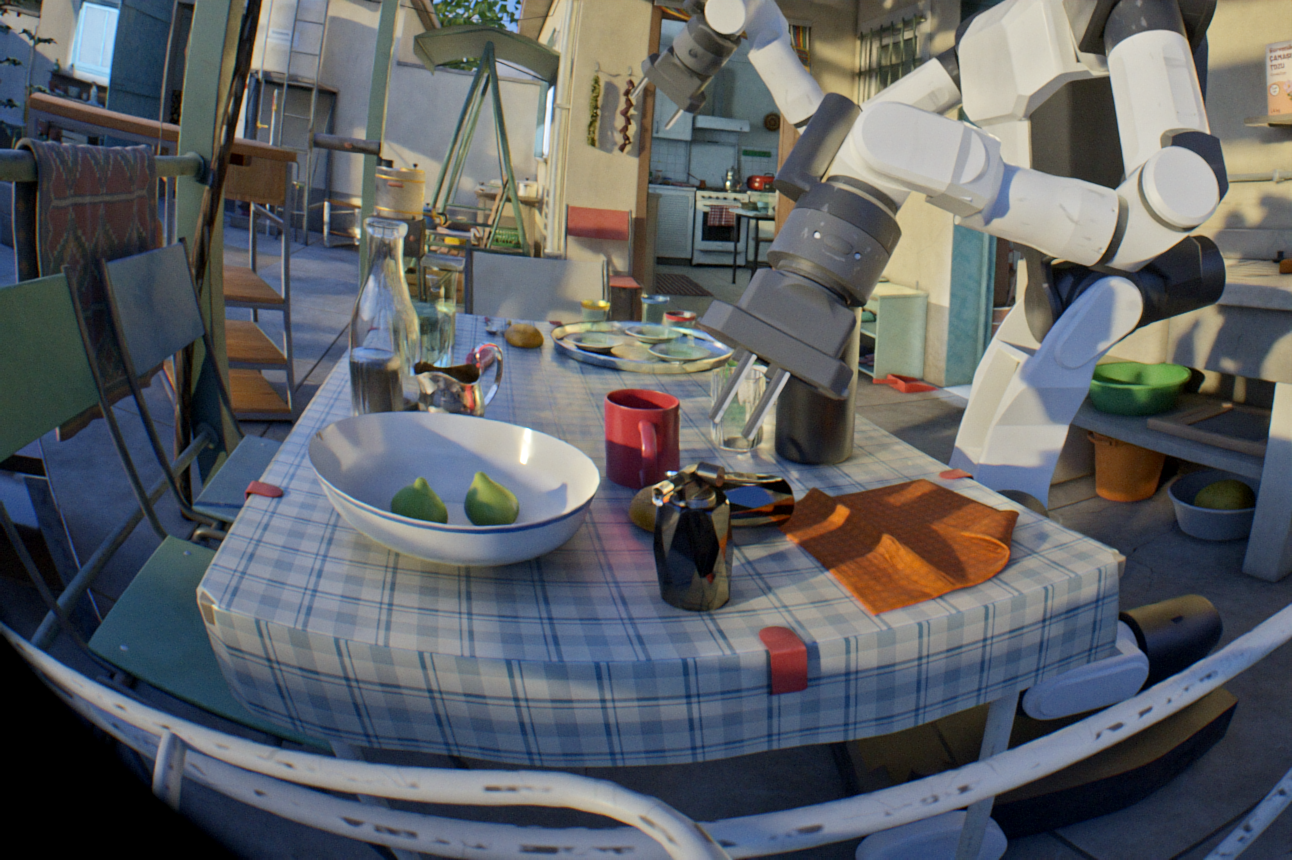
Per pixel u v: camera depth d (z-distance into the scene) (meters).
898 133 0.612
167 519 0.896
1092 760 0.651
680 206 8.263
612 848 0.086
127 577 0.583
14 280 1.614
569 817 0.544
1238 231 2.298
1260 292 1.628
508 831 0.080
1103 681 0.756
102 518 0.710
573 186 4.266
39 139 2.373
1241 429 1.805
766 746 0.361
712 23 1.169
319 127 6.229
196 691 0.241
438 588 0.379
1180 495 1.895
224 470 0.762
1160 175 0.626
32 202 0.554
